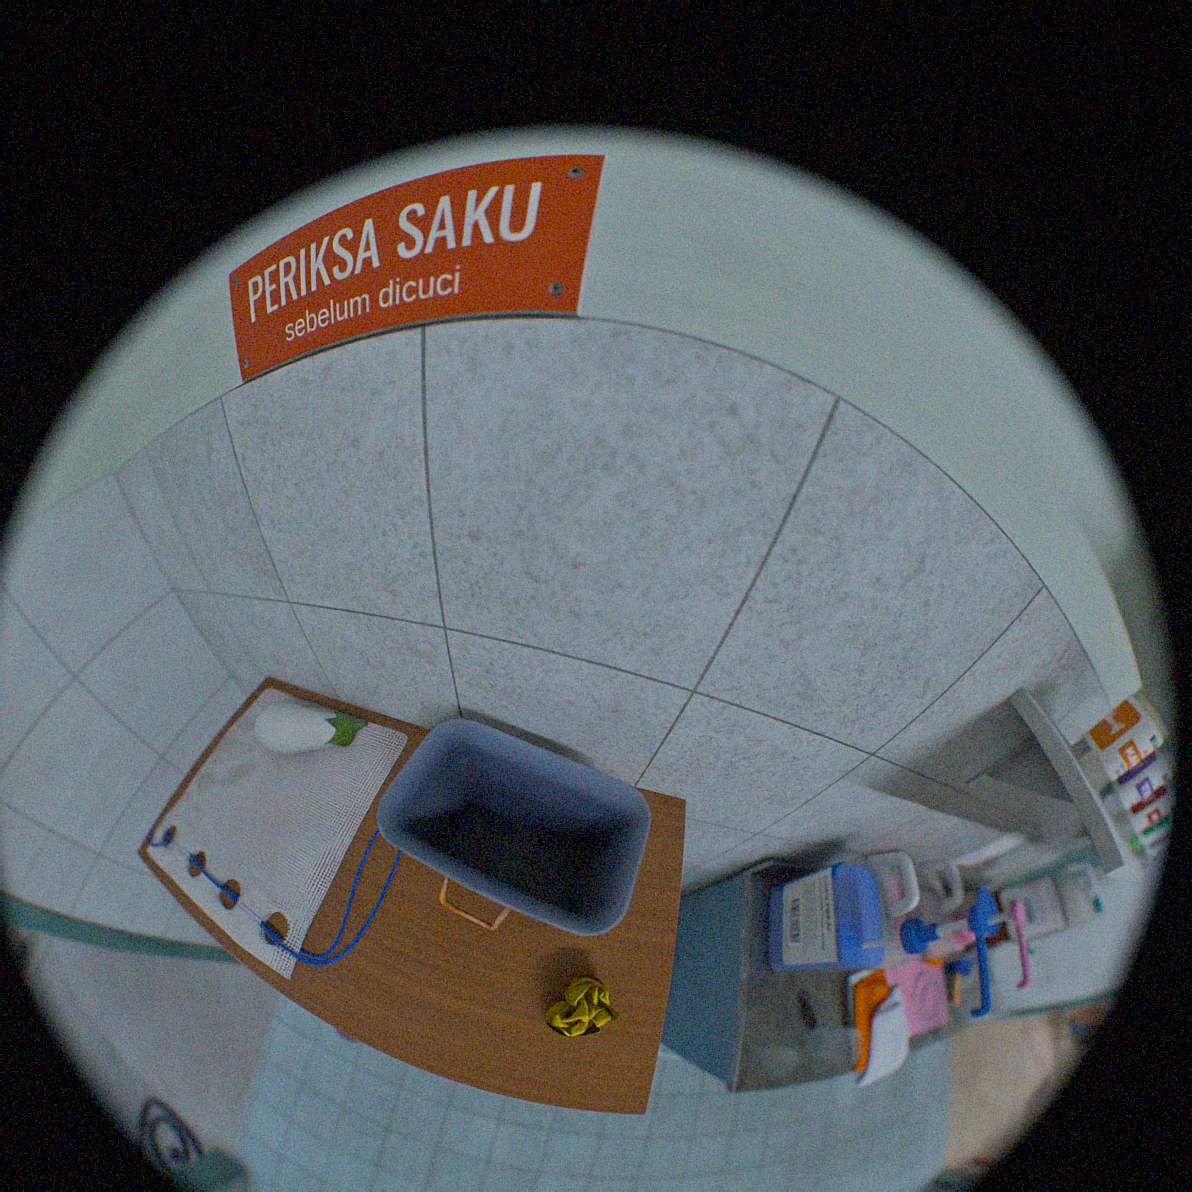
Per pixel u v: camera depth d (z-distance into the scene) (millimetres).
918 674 188
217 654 441
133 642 249
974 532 94
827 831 425
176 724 375
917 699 206
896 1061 279
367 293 65
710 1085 785
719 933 608
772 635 216
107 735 222
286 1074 547
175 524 197
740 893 594
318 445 150
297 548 230
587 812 296
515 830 365
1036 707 122
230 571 261
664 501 165
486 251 55
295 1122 430
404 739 418
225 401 100
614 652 269
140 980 453
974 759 224
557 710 346
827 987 423
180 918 364
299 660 384
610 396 122
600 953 295
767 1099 719
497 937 291
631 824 262
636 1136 649
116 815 240
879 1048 303
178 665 357
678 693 287
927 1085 556
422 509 194
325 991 213
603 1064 220
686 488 155
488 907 309
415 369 113
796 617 198
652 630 243
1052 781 130
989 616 123
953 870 297
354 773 373
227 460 146
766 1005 409
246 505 188
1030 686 133
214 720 473
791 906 467
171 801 267
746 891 563
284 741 324
